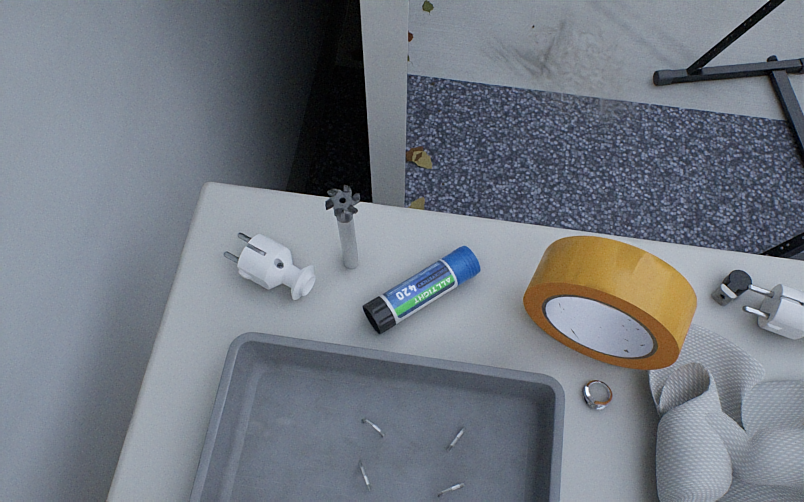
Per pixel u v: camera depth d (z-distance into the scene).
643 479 0.494
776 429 0.459
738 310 0.546
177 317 0.541
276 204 0.581
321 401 0.511
